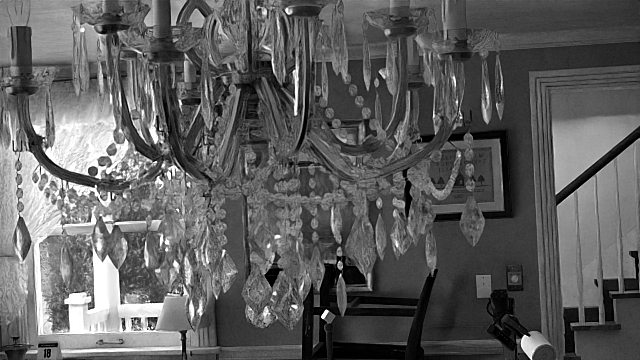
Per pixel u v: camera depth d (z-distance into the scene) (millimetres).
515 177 4902
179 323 4852
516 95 4900
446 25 1161
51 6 3603
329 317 3083
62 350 5213
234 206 5090
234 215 5090
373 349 4906
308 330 4464
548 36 4853
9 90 1283
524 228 4896
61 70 5189
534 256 4890
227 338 5096
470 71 4930
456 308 4941
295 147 1174
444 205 4933
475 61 4927
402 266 4976
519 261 4899
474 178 4913
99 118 5056
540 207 4868
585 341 6540
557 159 7537
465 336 4935
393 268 4982
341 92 5016
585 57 4856
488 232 4919
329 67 5024
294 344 5049
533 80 4871
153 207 14932
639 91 7456
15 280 5234
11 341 5231
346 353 4939
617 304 6512
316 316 5034
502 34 4840
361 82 5003
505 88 4908
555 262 4865
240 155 5057
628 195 7467
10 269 5240
